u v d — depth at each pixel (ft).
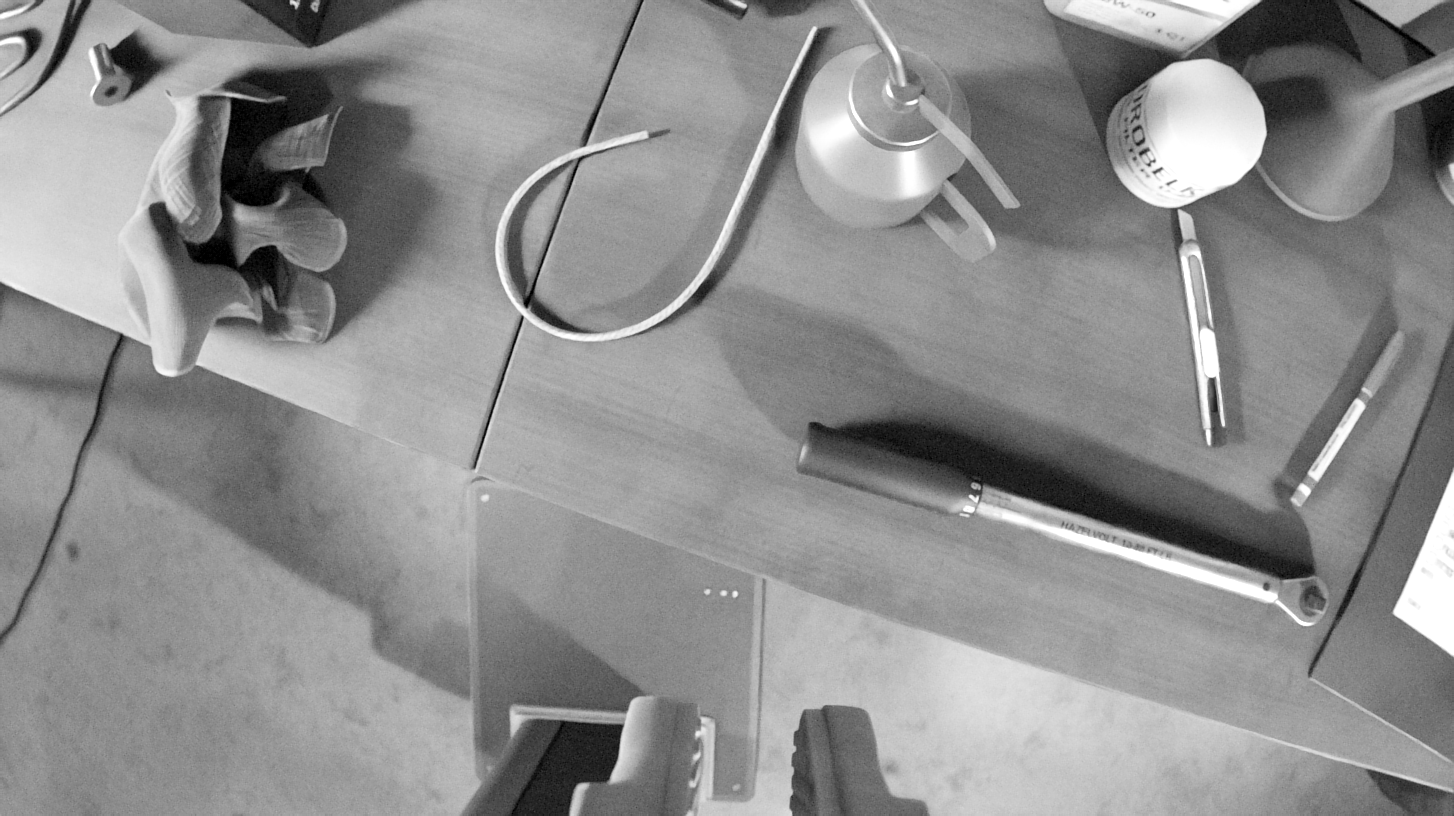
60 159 1.802
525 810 3.072
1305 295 1.718
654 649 4.021
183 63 1.774
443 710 4.920
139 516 4.922
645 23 1.735
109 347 4.854
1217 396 1.727
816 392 1.777
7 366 4.899
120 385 4.868
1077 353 1.750
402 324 1.798
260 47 1.766
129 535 4.935
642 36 1.737
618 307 1.779
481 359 1.797
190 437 4.870
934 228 1.700
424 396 1.807
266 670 4.954
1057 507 1.716
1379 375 1.691
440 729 4.930
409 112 1.766
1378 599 1.748
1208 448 1.752
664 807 0.386
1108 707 4.776
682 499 1.802
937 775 4.839
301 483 4.859
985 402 1.765
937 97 1.316
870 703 4.822
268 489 4.870
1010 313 1.750
